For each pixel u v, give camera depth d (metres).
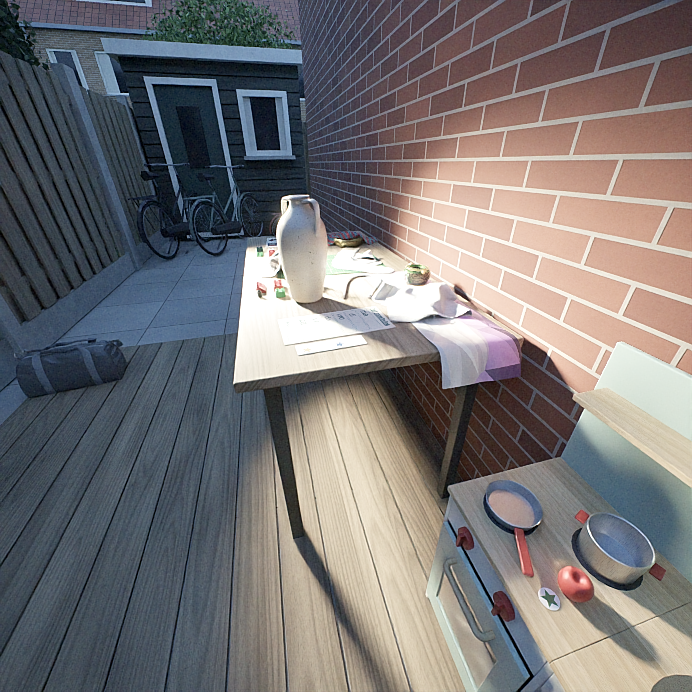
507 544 0.556
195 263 4.076
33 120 2.375
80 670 0.795
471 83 0.886
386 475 1.277
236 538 1.070
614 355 0.569
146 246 4.260
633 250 0.552
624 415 0.524
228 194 5.045
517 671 0.504
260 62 4.326
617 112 0.546
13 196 2.075
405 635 0.846
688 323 0.492
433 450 1.385
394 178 1.474
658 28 0.477
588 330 0.653
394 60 1.309
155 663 0.804
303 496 1.201
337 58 2.072
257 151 4.819
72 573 0.984
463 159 0.967
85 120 3.084
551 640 0.444
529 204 0.752
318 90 2.739
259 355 0.724
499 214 0.852
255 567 0.992
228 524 1.112
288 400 1.687
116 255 3.360
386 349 0.741
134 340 2.309
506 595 0.525
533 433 0.845
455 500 0.635
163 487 1.242
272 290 1.092
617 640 0.444
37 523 1.123
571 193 0.647
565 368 0.720
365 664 0.798
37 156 2.361
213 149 4.709
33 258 2.172
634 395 0.546
